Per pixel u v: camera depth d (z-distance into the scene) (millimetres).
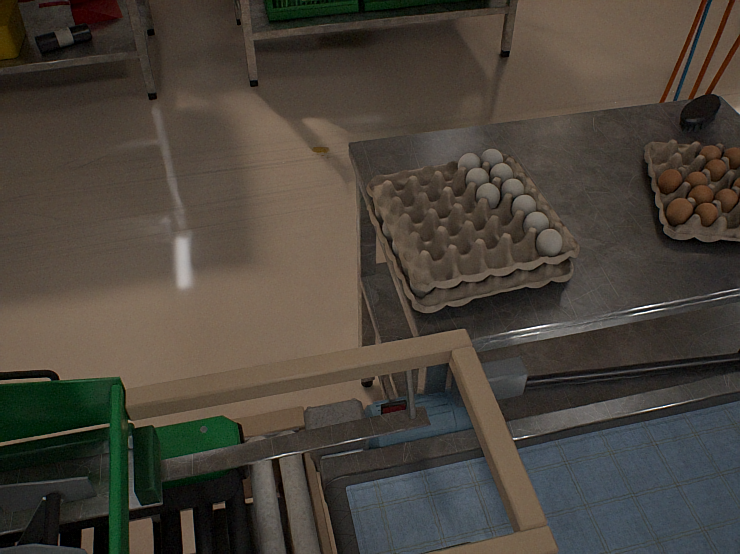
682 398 1256
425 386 1248
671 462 1163
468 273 1196
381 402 1266
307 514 1106
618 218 1374
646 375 1549
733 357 1561
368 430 919
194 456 898
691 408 1238
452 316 1199
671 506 1109
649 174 1441
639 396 1260
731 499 1116
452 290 1203
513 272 1221
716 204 1330
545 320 1193
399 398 1271
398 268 1239
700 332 1647
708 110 1577
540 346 1618
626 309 1211
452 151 1523
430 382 1241
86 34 3037
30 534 803
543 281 1222
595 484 1137
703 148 1453
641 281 1257
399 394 1527
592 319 1201
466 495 1124
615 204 1403
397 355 881
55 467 886
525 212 1244
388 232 1284
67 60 2970
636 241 1329
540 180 1455
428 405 1245
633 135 1569
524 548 710
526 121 1604
